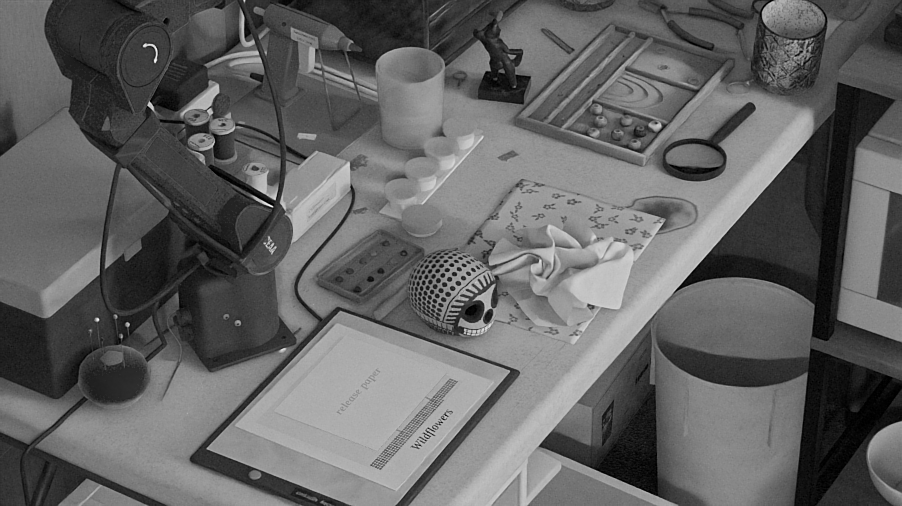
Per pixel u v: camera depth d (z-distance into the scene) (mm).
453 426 2225
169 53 2039
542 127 2600
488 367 2292
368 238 2448
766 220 3297
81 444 2230
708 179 2538
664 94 2657
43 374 2256
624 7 2809
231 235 2213
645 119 2615
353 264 2424
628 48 2730
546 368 2300
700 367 3226
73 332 2253
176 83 2580
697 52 2716
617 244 2362
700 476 3108
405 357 2301
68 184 2324
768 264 3336
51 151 2367
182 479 2184
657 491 3255
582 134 2597
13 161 2355
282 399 2255
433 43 2657
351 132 2609
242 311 2289
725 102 2652
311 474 2176
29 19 2438
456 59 2724
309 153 2578
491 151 2582
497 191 2525
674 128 2603
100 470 2233
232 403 2264
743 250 3347
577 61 2697
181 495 2186
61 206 2296
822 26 2642
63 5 2035
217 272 2267
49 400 2269
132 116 2067
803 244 3285
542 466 3057
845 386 3364
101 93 2048
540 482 3036
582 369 2306
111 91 2039
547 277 2370
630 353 3286
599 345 2330
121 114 2055
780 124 2618
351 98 2660
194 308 2280
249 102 2656
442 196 2519
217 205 2199
